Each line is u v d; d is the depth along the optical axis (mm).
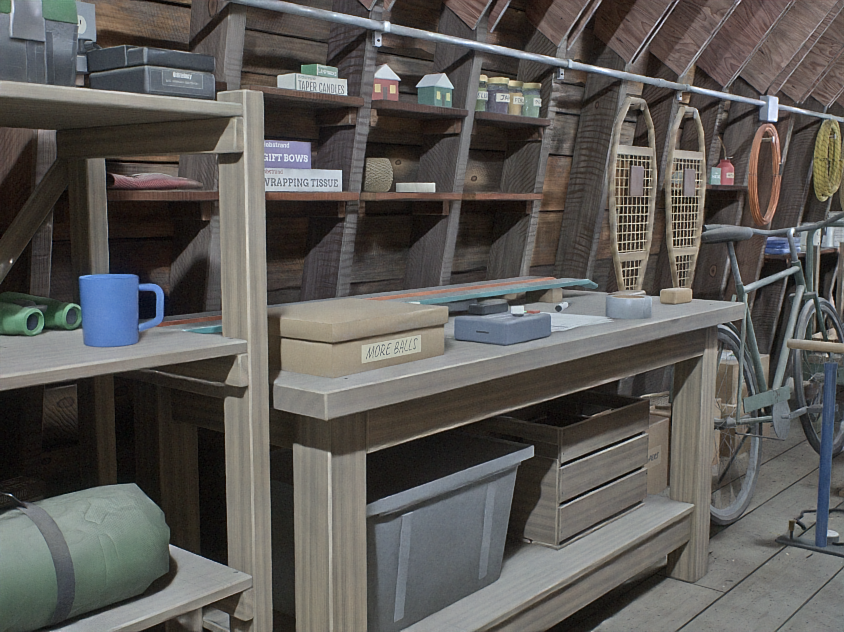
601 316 2329
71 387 2048
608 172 3099
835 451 4010
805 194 4831
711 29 3375
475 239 3020
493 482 2035
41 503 1323
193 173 2073
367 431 1595
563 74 2895
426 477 1900
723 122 4198
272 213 2354
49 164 1732
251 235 1407
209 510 2445
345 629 1591
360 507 1595
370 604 1796
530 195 2877
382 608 1821
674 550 2726
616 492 2511
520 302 2664
